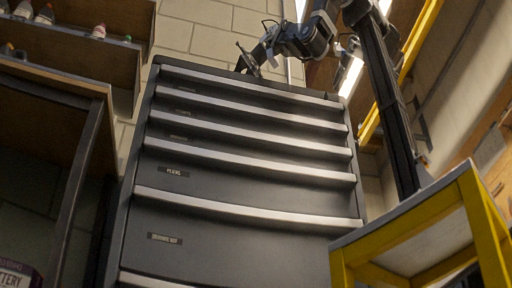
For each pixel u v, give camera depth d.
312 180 0.936
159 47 1.785
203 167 0.870
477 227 0.440
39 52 1.403
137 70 1.437
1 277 0.660
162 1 2.021
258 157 0.937
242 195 0.851
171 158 0.858
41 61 1.435
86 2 1.615
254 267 0.742
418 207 0.543
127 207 0.743
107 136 1.084
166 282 0.637
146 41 1.769
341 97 1.175
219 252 0.742
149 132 0.885
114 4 1.631
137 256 0.678
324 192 0.922
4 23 1.295
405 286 0.752
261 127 1.004
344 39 4.356
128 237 0.697
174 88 1.002
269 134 0.957
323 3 1.035
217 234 0.769
